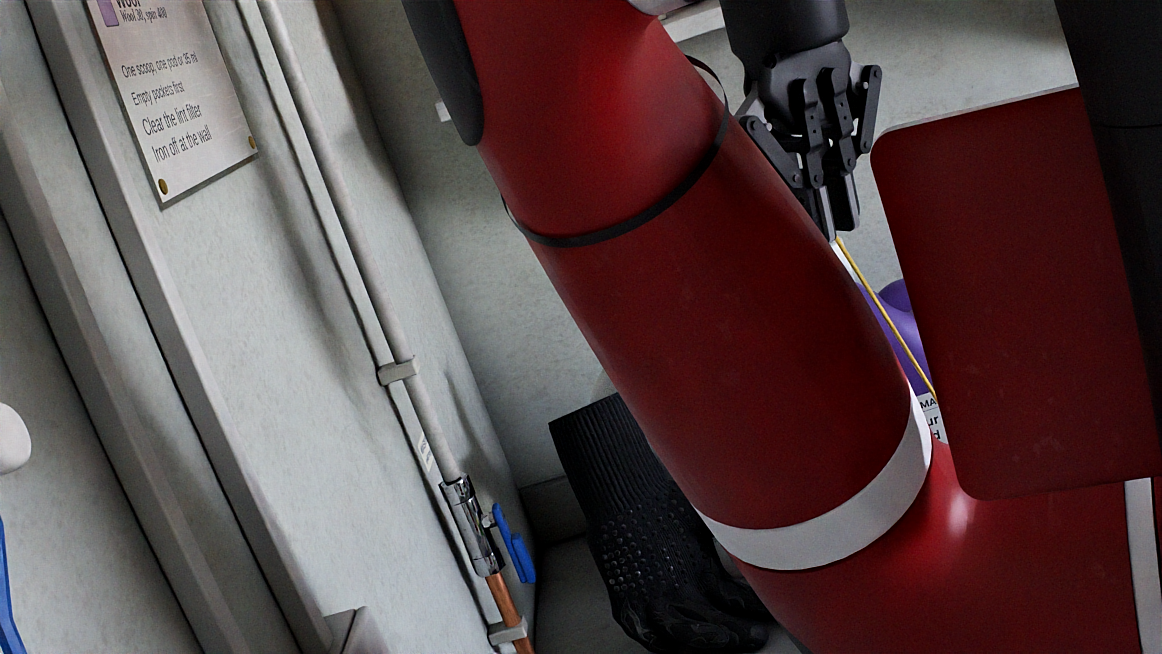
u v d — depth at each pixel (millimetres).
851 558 506
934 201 463
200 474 605
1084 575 500
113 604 476
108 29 657
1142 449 462
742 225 422
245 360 721
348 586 762
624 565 1103
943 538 524
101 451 512
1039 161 440
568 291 432
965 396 486
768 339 438
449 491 1016
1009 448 486
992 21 1286
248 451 678
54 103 568
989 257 460
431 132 1323
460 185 1338
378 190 1225
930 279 475
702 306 422
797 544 499
